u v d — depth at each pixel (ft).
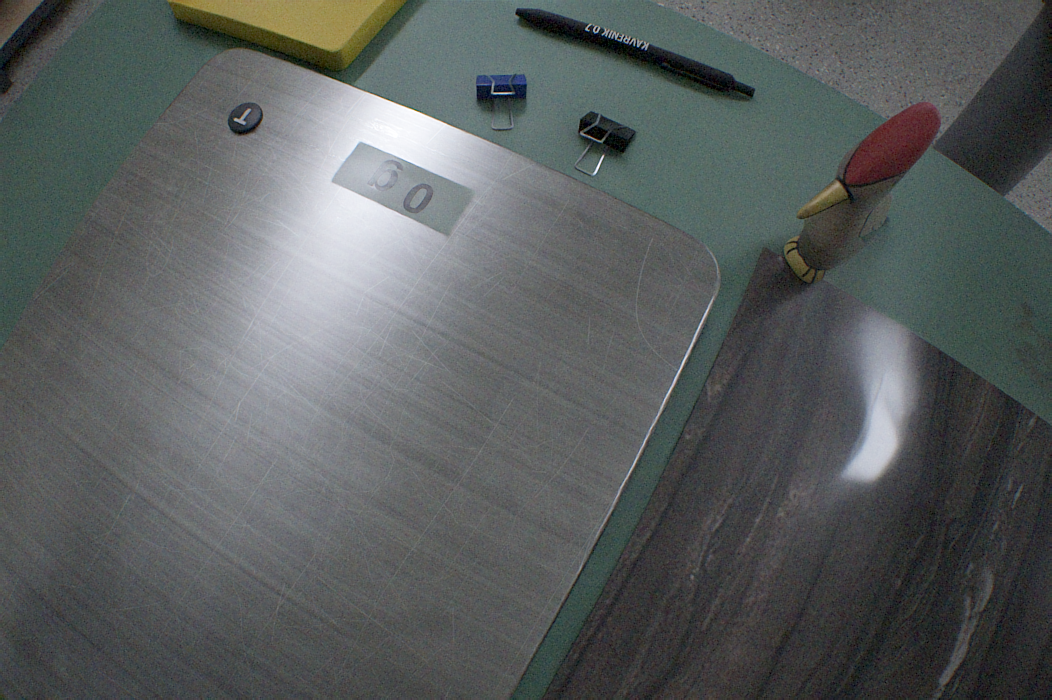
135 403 0.901
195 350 0.925
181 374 0.915
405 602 0.833
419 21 1.225
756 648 0.903
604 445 0.894
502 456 0.889
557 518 0.866
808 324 1.048
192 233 0.980
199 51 1.212
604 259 0.970
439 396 0.911
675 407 1.011
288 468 0.880
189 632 0.811
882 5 4.957
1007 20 5.083
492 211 0.990
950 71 4.761
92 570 0.829
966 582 0.921
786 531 0.953
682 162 1.135
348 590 0.835
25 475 0.864
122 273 0.960
